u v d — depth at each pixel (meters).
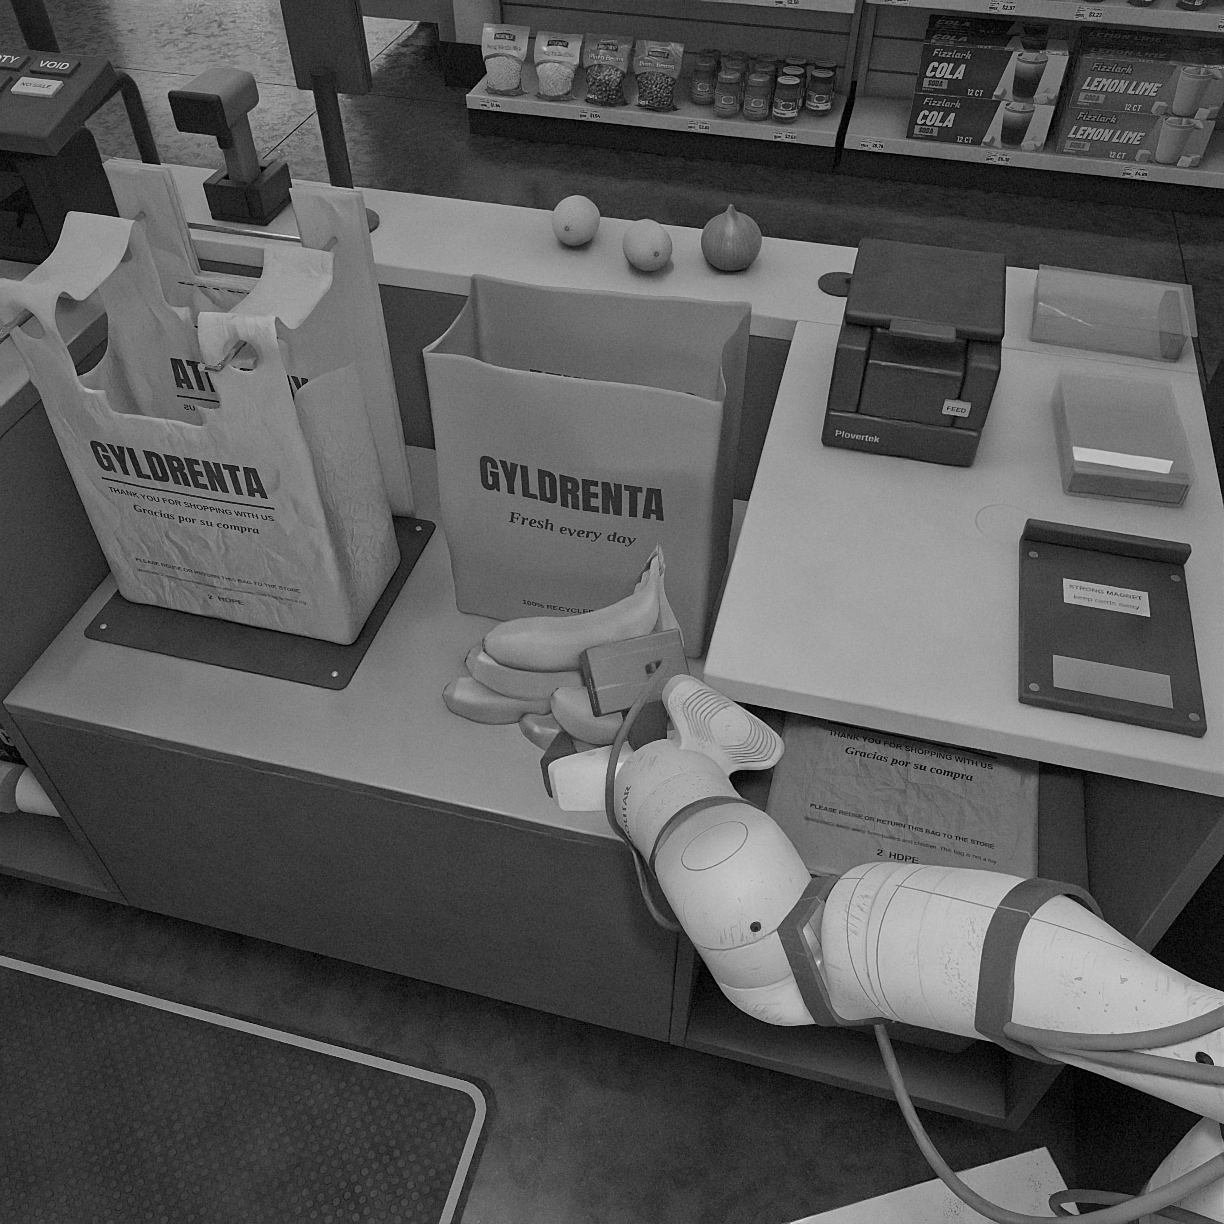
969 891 0.459
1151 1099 1.216
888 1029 1.380
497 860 1.208
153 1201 1.387
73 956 1.627
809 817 1.228
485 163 3.491
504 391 1.084
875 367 1.029
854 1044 1.405
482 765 1.180
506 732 1.211
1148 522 1.029
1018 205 3.292
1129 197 3.268
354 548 1.281
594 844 1.136
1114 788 1.156
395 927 1.397
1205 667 0.904
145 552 1.262
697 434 1.059
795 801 1.244
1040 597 0.944
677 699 0.694
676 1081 1.501
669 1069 1.512
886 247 1.119
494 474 1.168
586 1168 1.424
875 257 1.105
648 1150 1.439
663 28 3.572
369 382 1.279
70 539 1.305
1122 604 0.937
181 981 1.600
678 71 3.385
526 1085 1.497
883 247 1.119
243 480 1.130
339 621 1.261
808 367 1.207
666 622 0.893
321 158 3.516
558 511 1.173
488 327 1.243
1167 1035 0.362
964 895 0.458
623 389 1.051
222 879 1.427
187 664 1.280
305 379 1.226
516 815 1.136
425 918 1.356
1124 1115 1.288
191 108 1.303
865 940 0.479
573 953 1.321
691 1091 1.492
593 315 1.187
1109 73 3.069
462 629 1.318
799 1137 1.451
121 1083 1.488
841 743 1.299
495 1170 1.422
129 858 1.455
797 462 1.091
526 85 3.611
